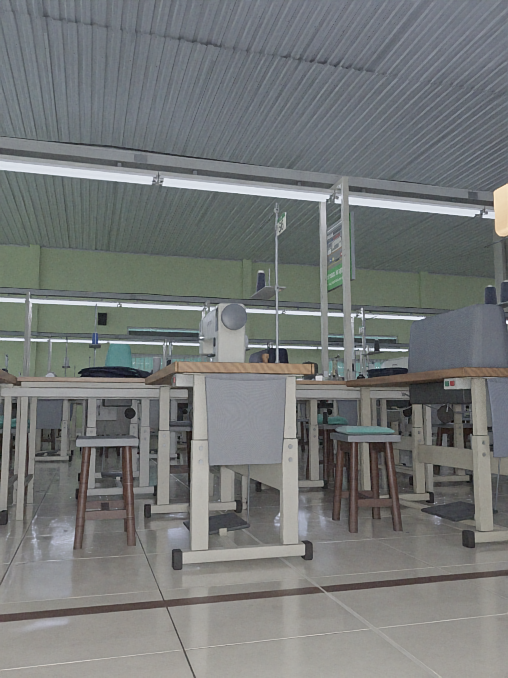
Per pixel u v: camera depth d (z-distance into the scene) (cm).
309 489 434.4
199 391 225.4
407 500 343.4
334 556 235.3
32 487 372.6
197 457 222.1
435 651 142.5
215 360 253.3
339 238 418.8
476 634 153.2
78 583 199.4
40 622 162.6
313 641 148.9
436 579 202.9
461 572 211.7
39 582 200.6
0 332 1248.3
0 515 301.6
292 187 410.6
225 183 400.2
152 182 391.5
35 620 164.2
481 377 257.8
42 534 278.2
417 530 285.6
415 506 331.8
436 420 803.0
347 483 469.0
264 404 226.1
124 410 509.4
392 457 290.7
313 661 137.1
